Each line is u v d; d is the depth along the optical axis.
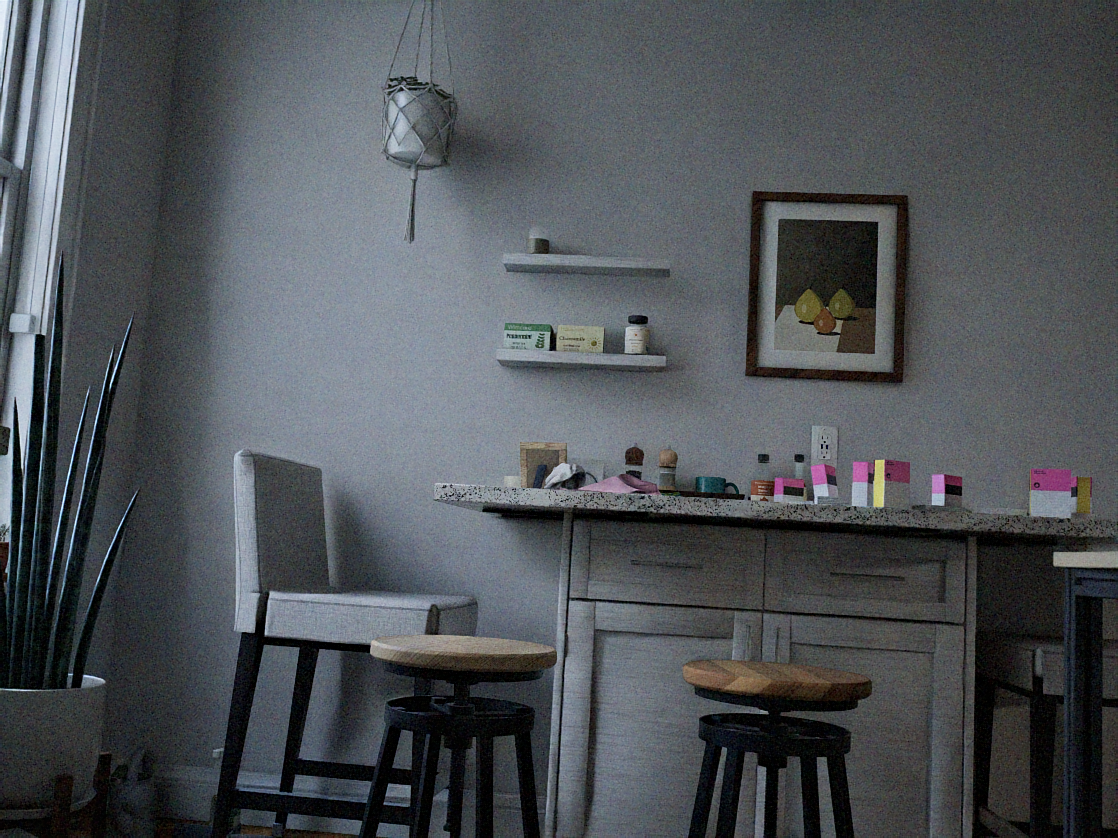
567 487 2.412
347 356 3.055
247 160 3.155
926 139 2.978
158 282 3.134
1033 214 2.926
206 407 3.075
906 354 2.912
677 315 2.982
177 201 3.159
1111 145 2.929
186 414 3.078
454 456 2.992
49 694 1.791
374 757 2.912
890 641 2.308
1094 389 2.856
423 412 3.015
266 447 3.044
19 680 1.862
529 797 1.980
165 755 2.964
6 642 1.835
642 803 2.321
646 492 2.226
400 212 3.092
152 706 2.984
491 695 2.903
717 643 2.347
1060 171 2.933
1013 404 2.870
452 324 3.038
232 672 2.975
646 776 2.327
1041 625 2.796
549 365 2.964
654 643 2.359
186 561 3.025
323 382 3.052
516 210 3.061
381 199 3.102
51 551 2.687
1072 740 1.247
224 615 2.997
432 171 3.098
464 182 3.085
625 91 3.074
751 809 2.292
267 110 3.168
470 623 2.749
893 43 3.019
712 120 3.040
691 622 2.351
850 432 2.900
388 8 3.172
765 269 2.963
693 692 2.339
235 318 3.099
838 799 1.839
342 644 2.457
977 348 2.896
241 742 2.466
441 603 2.491
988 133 2.964
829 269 2.947
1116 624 2.779
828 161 2.996
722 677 1.842
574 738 2.344
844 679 1.886
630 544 2.390
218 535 3.026
